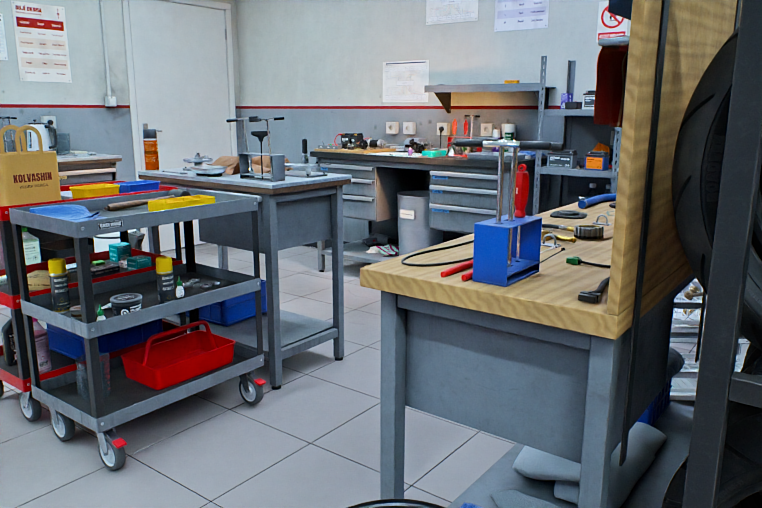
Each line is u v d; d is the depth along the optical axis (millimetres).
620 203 973
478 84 4207
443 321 1293
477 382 1269
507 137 4276
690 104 935
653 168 1041
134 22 5019
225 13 5684
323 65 5276
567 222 1845
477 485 1797
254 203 2498
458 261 1350
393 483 1399
